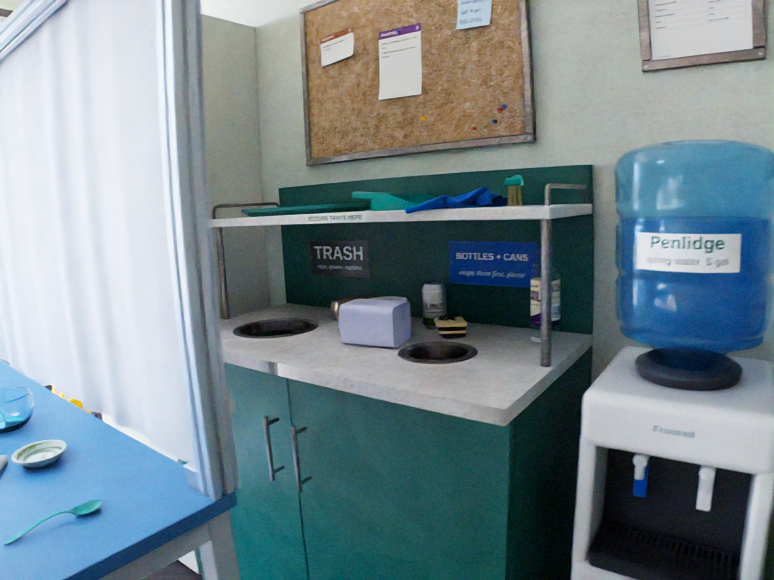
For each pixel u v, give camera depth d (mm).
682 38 1045
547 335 1032
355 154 1622
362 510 1111
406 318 1309
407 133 1507
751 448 692
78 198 1016
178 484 791
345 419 1099
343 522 1154
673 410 759
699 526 845
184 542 709
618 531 912
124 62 822
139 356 912
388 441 1036
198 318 712
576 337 1250
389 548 1080
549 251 1009
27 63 1115
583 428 853
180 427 863
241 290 1875
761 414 691
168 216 700
